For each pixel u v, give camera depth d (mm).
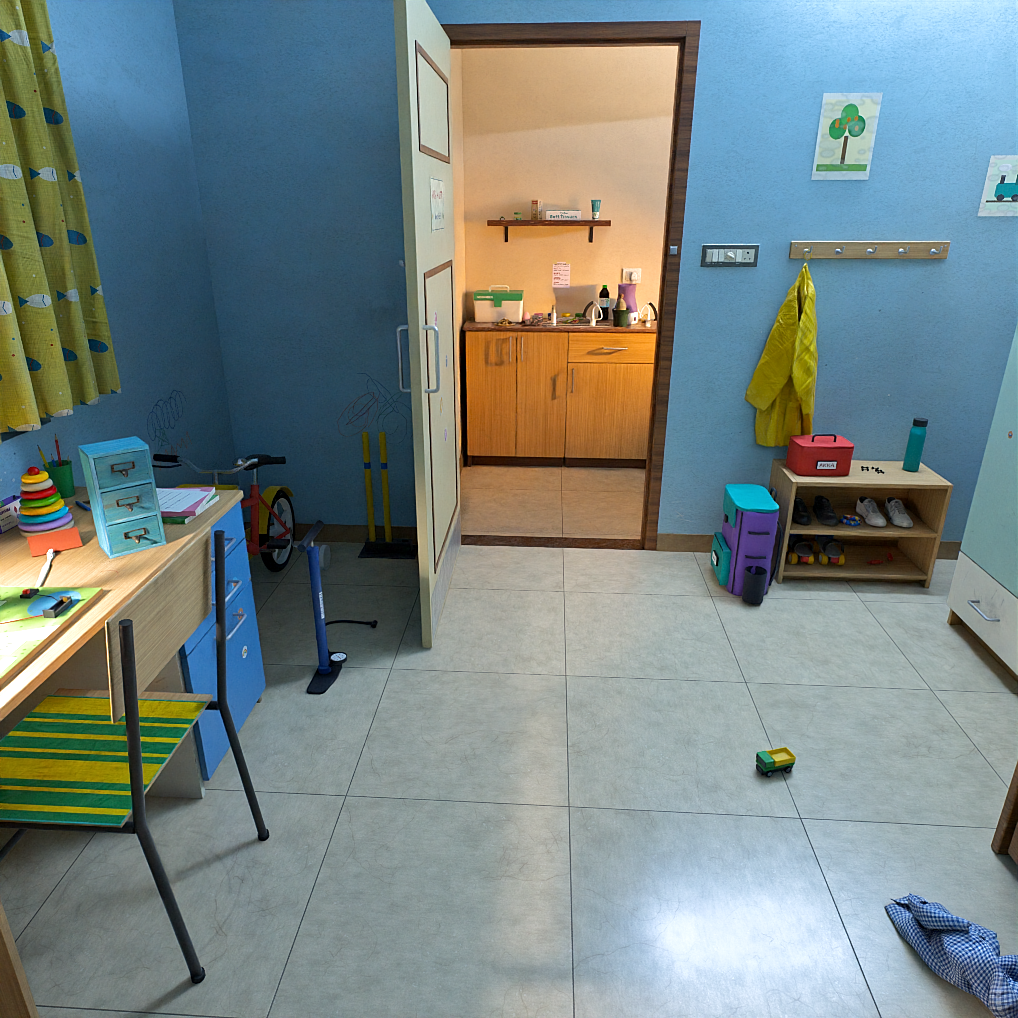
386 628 2824
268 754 2173
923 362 3081
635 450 4458
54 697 1733
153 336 2700
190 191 2948
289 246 3073
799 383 3009
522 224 4248
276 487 3185
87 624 1458
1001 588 2499
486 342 4278
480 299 4356
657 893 1734
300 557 3398
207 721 1980
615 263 4454
